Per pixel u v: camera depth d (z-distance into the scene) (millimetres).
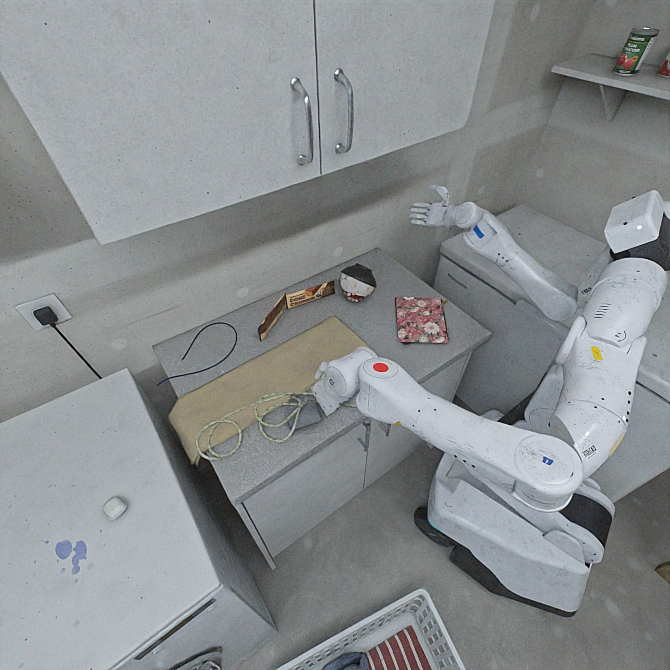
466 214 1158
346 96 754
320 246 1405
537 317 1420
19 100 502
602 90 1400
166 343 1245
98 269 999
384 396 682
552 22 1407
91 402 1029
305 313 1335
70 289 990
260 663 1429
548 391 981
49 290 964
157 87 573
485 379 1871
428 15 754
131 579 762
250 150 707
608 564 1637
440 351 1218
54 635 710
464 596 1558
